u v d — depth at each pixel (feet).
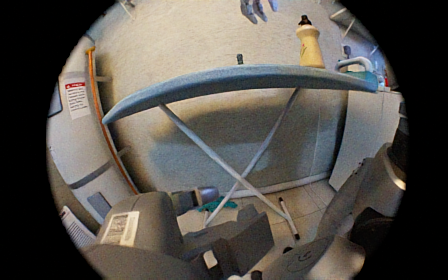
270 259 1.466
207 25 1.461
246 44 1.654
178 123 1.167
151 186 3.038
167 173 2.812
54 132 0.541
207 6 1.248
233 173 1.448
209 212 2.769
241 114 2.232
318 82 0.666
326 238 0.239
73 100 0.775
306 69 0.540
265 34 1.543
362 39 1.089
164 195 0.225
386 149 0.192
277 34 1.524
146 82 1.868
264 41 1.612
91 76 0.994
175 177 2.865
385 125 0.869
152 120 2.220
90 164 1.174
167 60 1.723
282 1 1.115
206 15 1.353
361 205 0.212
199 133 2.379
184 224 2.439
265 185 3.027
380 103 0.889
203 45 1.649
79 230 0.757
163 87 0.584
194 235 0.347
